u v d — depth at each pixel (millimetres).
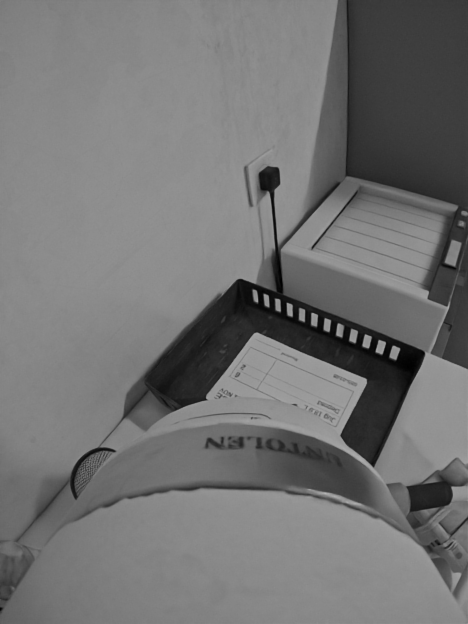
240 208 632
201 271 604
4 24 214
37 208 325
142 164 417
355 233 776
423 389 520
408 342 683
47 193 328
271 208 723
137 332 523
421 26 605
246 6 435
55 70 277
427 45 629
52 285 373
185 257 556
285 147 681
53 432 440
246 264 721
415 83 711
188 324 627
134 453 60
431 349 700
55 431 443
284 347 605
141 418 552
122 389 537
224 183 567
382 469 449
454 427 469
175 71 395
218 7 397
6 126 263
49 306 379
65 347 418
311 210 896
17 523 420
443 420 480
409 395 518
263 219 713
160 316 556
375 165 934
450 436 461
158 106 399
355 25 687
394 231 766
